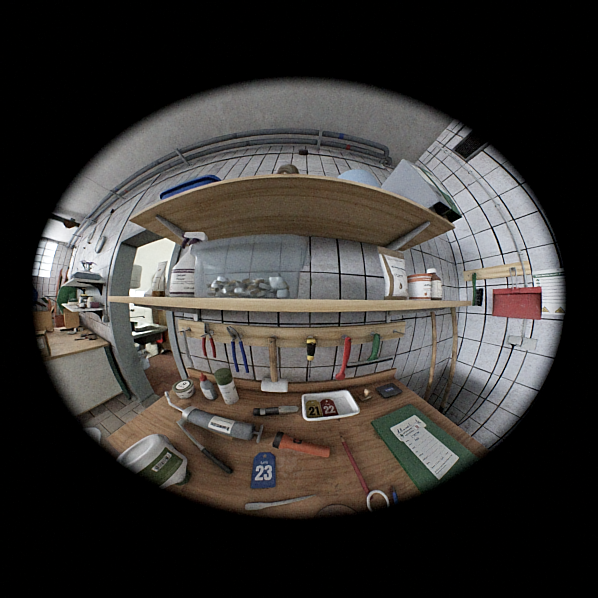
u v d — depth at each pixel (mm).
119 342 353
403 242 295
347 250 411
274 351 333
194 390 271
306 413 252
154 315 1213
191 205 163
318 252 406
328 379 400
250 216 256
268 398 323
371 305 133
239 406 259
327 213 249
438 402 346
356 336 384
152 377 648
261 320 393
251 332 369
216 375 266
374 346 347
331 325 403
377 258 416
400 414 172
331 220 281
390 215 210
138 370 430
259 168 403
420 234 251
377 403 256
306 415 243
